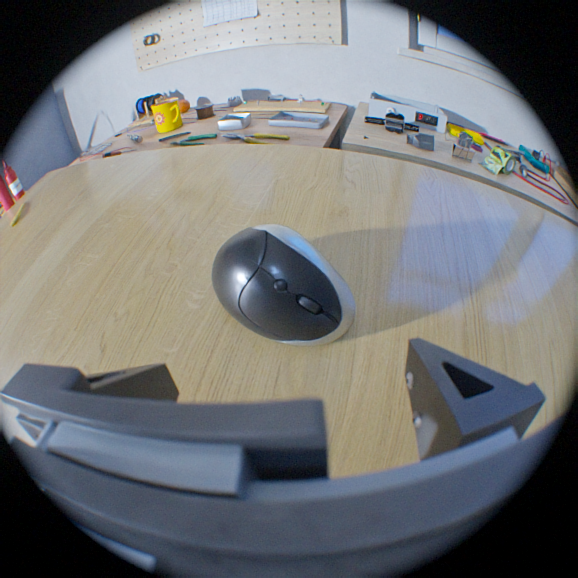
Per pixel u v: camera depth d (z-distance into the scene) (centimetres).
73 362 17.8
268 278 15.8
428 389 7.1
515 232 25.2
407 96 68.3
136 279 23.2
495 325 17.8
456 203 28.6
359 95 74.5
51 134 104.0
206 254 24.5
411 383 8.5
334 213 27.3
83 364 17.8
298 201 28.9
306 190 30.3
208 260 24.0
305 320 16.2
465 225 25.8
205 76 81.5
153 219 29.1
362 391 16.0
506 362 15.6
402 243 24.1
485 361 16.0
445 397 6.0
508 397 5.1
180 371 17.5
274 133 58.3
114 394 6.4
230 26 60.3
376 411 15.1
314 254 16.7
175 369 17.6
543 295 19.0
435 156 45.5
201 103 92.2
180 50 70.2
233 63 75.3
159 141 64.1
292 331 16.6
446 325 18.3
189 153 41.3
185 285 22.3
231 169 35.2
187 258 24.4
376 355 17.5
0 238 35.4
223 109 81.6
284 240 16.4
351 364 17.2
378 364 17.0
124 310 21.0
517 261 22.1
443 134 56.8
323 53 65.3
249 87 82.8
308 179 32.0
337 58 65.5
